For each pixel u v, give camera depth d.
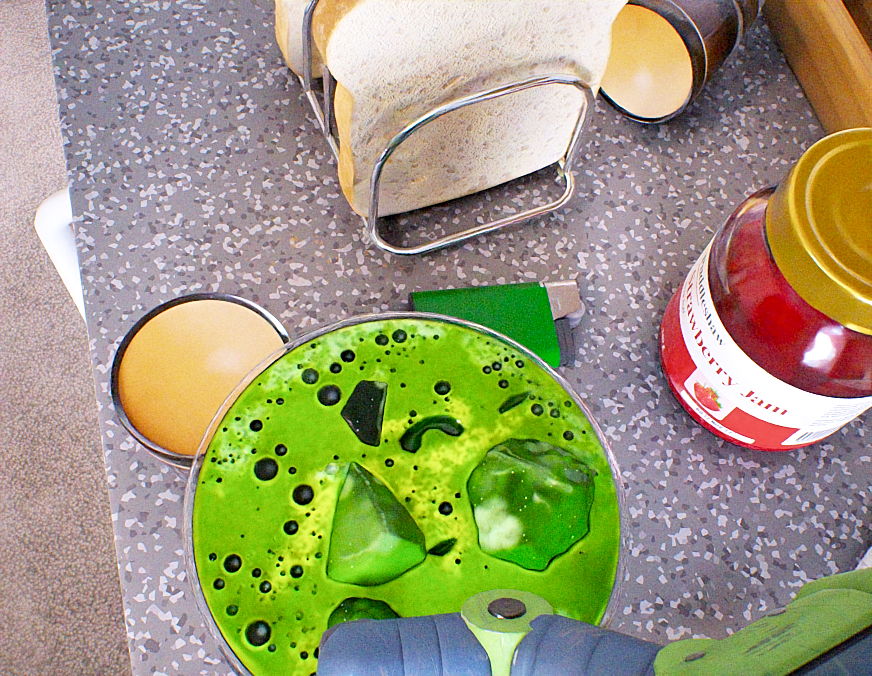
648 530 0.317
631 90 0.378
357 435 0.213
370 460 0.210
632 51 0.366
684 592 0.309
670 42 0.352
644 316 0.350
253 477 0.207
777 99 0.398
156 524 0.304
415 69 0.289
